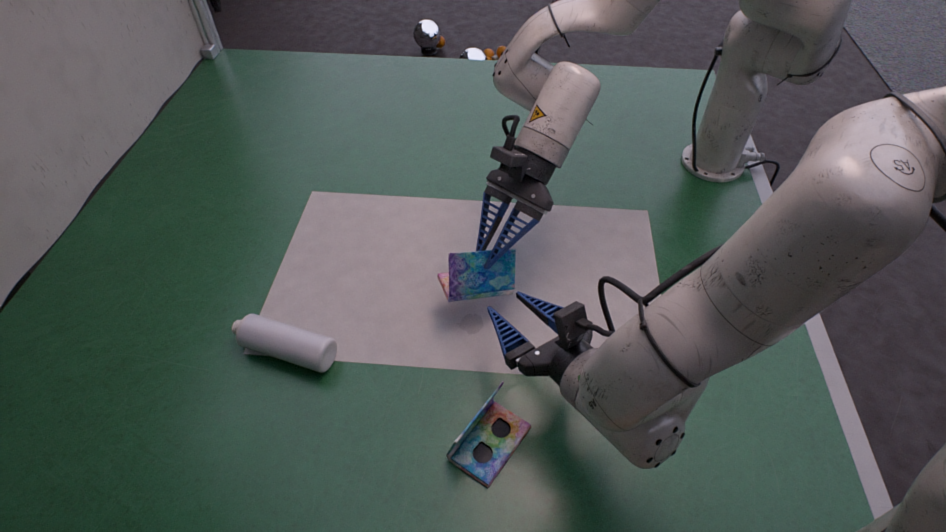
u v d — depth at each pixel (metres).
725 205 1.092
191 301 0.933
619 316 0.915
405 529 0.699
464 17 3.459
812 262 0.370
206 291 0.947
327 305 0.928
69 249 1.010
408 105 1.315
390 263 0.990
